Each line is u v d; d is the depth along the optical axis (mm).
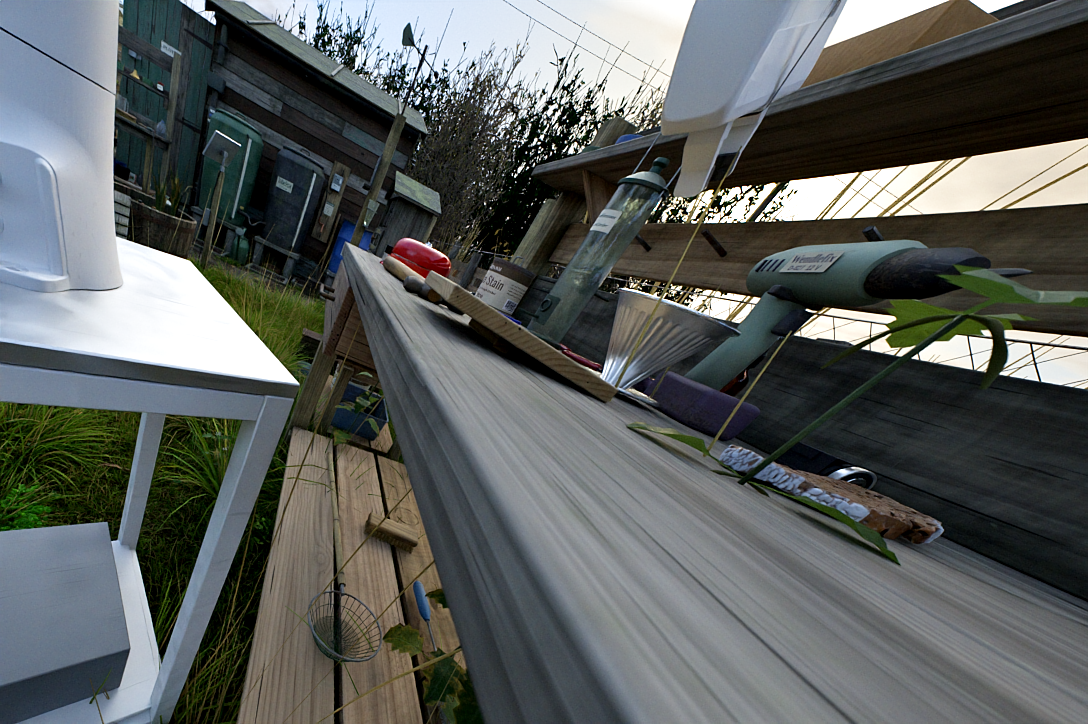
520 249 1577
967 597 224
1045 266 442
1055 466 398
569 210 1165
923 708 101
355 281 620
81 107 309
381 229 2779
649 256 867
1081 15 378
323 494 1189
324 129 4989
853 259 397
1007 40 405
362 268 607
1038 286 441
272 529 1238
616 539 114
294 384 374
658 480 194
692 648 82
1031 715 122
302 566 920
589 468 165
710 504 193
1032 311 437
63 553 673
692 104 294
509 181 11405
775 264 468
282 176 4681
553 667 77
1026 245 457
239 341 408
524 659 84
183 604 535
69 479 1075
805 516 259
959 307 474
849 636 120
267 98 4845
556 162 1051
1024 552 395
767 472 293
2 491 998
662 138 729
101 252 364
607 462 186
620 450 220
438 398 171
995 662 149
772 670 88
